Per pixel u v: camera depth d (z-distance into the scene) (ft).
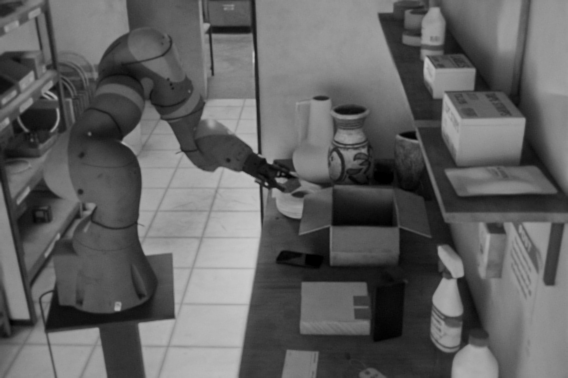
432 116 4.911
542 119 4.180
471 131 4.035
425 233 6.412
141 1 19.063
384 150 9.124
